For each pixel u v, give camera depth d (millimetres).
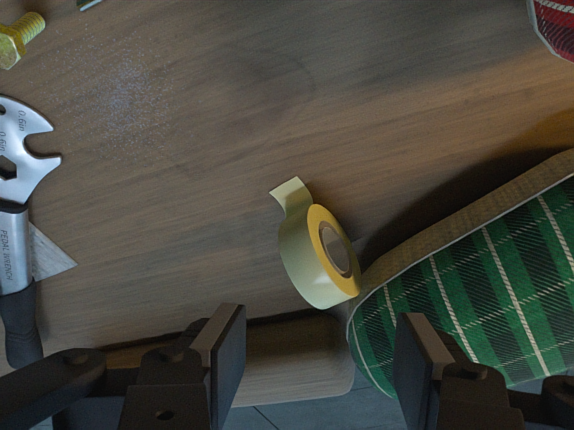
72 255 291
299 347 305
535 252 189
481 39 189
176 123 222
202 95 211
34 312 311
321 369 300
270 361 306
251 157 236
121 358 354
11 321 300
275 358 306
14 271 274
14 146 225
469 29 186
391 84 206
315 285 222
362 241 277
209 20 186
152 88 209
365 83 206
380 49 194
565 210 184
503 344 207
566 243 182
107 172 243
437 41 190
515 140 225
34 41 191
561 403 70
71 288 317
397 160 235
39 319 347
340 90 209
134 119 220
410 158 234
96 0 174
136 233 276
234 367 114
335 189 250
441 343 100
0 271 274
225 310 120
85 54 196
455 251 214
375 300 240
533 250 189
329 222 252
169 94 211
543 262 187
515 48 191
